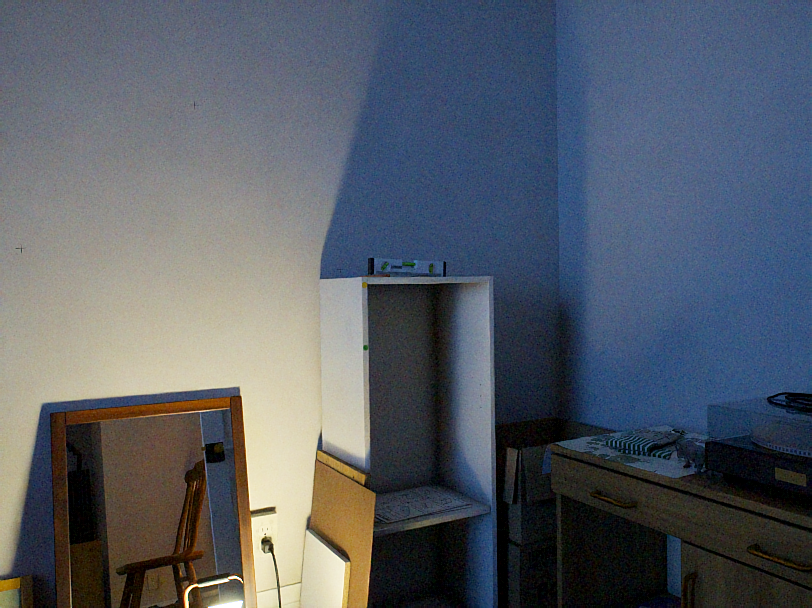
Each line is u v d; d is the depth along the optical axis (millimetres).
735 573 1315
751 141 1758
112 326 1712
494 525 1899
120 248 1719
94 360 1693
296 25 1934
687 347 1944
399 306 2067
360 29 2029
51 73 1641
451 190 2187
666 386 2012
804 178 1641
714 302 1864
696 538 1391
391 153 2083
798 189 1654
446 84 2174
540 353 2368
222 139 1838
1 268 1596
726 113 1818
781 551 1233
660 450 1654
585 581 1818
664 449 1676
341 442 1832
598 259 2238
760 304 1747
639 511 1520
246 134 1869
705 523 1371
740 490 1358
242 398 1871
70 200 1664
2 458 1601
